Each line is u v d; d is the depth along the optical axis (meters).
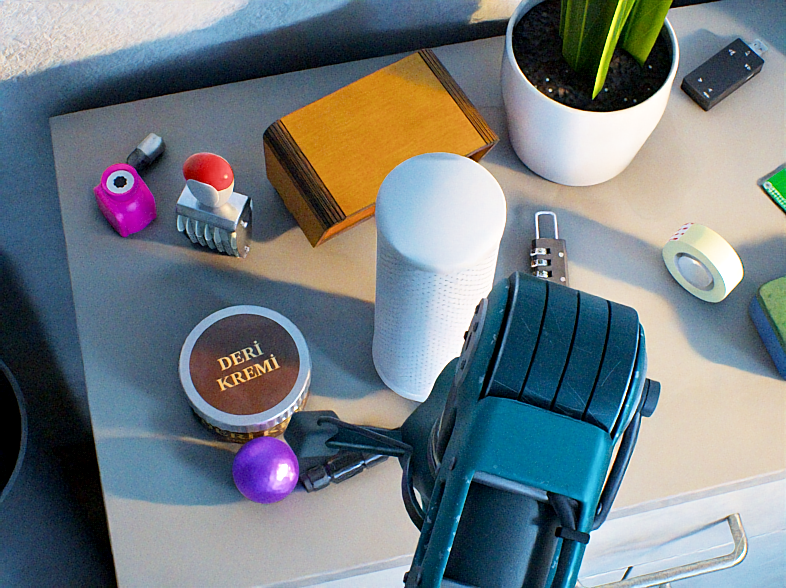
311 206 0.988
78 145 1.085
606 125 0.986
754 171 1.087
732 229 1.064
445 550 0.559
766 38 1.142
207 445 0.982
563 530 0.564
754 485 0.995
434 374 0.942
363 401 0.998
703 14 1.151
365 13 1.117
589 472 0.568
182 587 0.938
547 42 1.015
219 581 0.940
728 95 1.115
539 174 1.075
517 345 0.570
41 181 1.216
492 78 1.119
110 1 1.036
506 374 0.571
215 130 1.093
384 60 1.124
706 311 1.034
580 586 1.035
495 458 0.565
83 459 1.732
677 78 1.123
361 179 0.988
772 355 1.013
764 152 1.094
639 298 1.037
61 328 1.452
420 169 0.836
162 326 1.020
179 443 0.982
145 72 1.119
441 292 0.839
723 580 1.254
